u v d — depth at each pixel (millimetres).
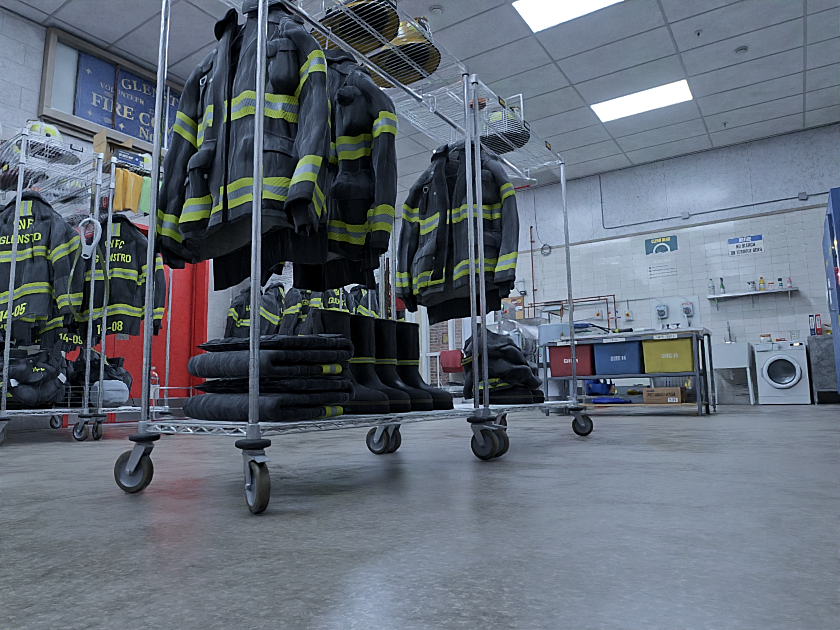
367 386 2210
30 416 5136
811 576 816
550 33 5868
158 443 3458
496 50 6157
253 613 737
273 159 1643
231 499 1562
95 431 3785
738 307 8423
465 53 6206
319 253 1770
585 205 9886
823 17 5579
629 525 1174
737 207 8538
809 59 6334
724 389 8421
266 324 6542
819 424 3811
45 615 725
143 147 6185
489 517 1286
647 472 1902
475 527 1194
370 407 2001
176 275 6783
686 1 5367
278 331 6655
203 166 1736
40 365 3611
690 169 8982
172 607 758
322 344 1707
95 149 4219
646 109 7530
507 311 9266
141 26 5575
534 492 1588
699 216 8845
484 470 2055
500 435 2441
